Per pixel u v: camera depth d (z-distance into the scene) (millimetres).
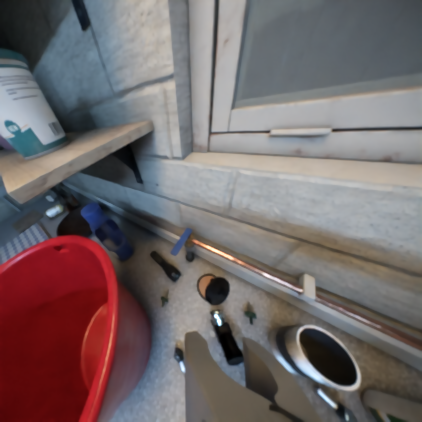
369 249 164
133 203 543
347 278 205
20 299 238
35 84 201
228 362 245
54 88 357
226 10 142
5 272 215
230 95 188
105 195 705
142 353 241
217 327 287
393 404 175
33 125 202
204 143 252
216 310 322
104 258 181
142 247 537
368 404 197
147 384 274
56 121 236
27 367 226
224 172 221
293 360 212
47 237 696
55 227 771
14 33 309
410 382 208
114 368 135
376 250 160
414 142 124
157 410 247
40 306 267
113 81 234
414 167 129
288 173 167
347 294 223
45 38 262
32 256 232
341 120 143
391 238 145
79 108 348
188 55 183
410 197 119
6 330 218
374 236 153
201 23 156
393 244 147
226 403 83
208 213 310
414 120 118
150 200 440
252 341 144
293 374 242
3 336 213
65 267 275
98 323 371
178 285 405
